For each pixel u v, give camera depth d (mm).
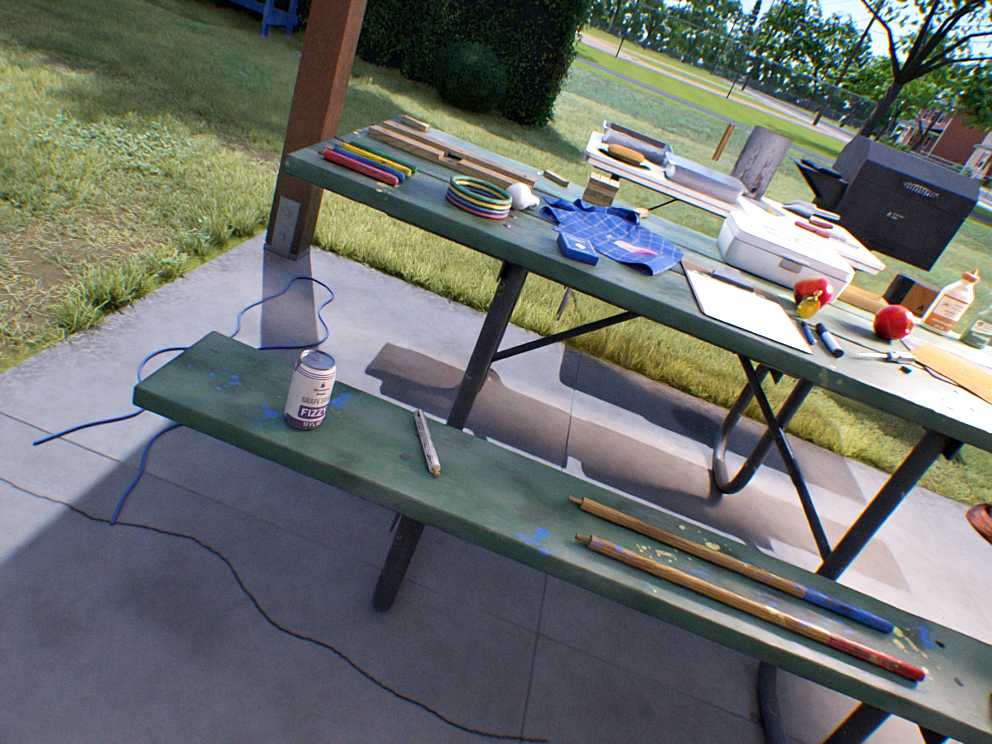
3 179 2475
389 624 1412
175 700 1146
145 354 1904
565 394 2508
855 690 1057
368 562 1533
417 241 3346
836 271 1651
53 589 1240
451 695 1321
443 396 2224
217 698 1171
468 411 1502
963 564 2404
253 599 1357
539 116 7092
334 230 3004
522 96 7071
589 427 2362
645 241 1571
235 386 1163
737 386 2925
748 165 2937
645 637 1615
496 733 1285
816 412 3096
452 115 6309
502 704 1341
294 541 1515
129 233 2480
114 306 2057
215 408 1098
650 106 14841
